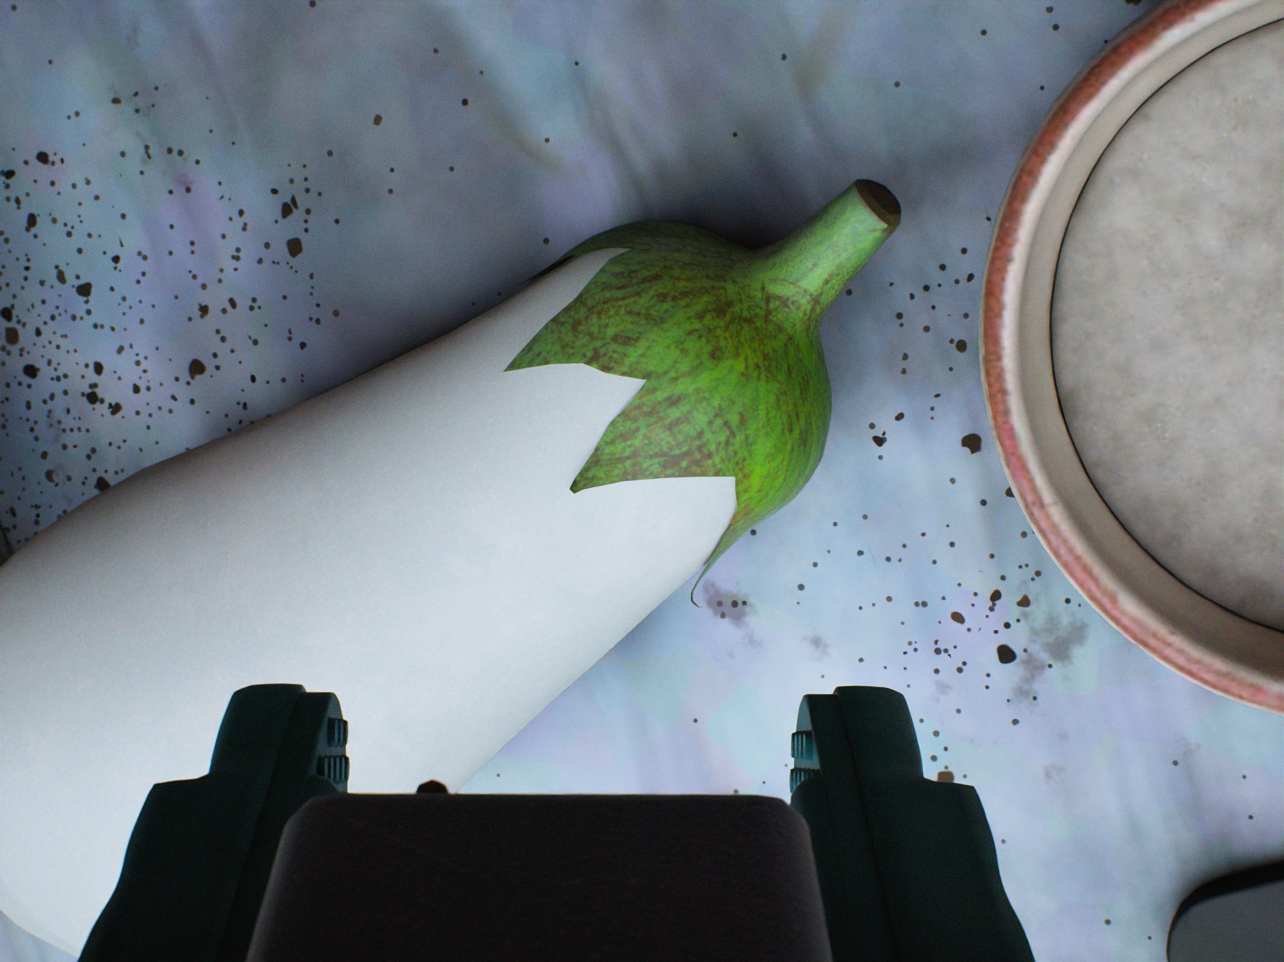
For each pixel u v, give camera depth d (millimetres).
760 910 120
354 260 379
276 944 117
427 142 371
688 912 120
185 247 389
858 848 192
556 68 362
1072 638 349
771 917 119
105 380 398
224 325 389
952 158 344
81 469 403
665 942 117
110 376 398
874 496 356
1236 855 346
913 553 355
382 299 378
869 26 345
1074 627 349
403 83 371
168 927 176
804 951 117
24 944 423
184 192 387
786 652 365
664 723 374
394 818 129
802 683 365
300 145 379
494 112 367
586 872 124
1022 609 351
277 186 381
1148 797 349
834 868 189
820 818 198
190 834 191
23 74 394
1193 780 347
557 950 116
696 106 356
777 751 368
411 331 378
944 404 350
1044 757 354
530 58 363
